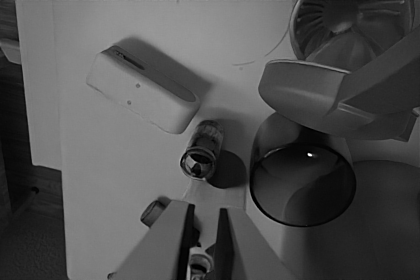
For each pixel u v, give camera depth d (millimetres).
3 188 1379
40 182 1626
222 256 76
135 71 297
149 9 308
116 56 299
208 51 317
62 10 321
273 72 203
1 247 1542
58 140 414
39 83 381
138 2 306
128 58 310
